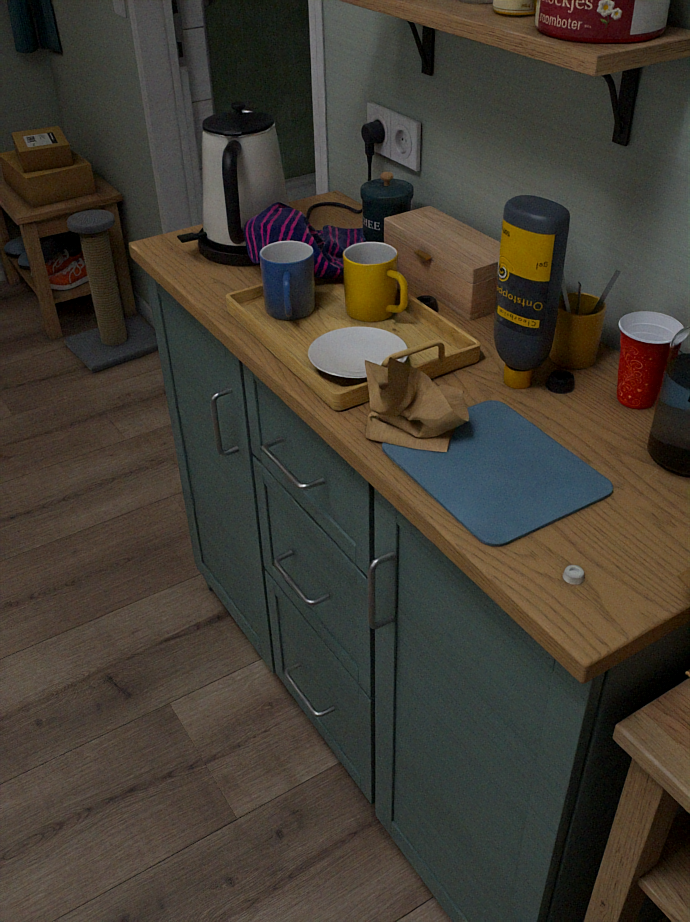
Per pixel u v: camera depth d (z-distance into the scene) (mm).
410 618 1208
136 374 2984
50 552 2308
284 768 1794
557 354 1256
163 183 2682
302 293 1349
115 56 2648
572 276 1328
